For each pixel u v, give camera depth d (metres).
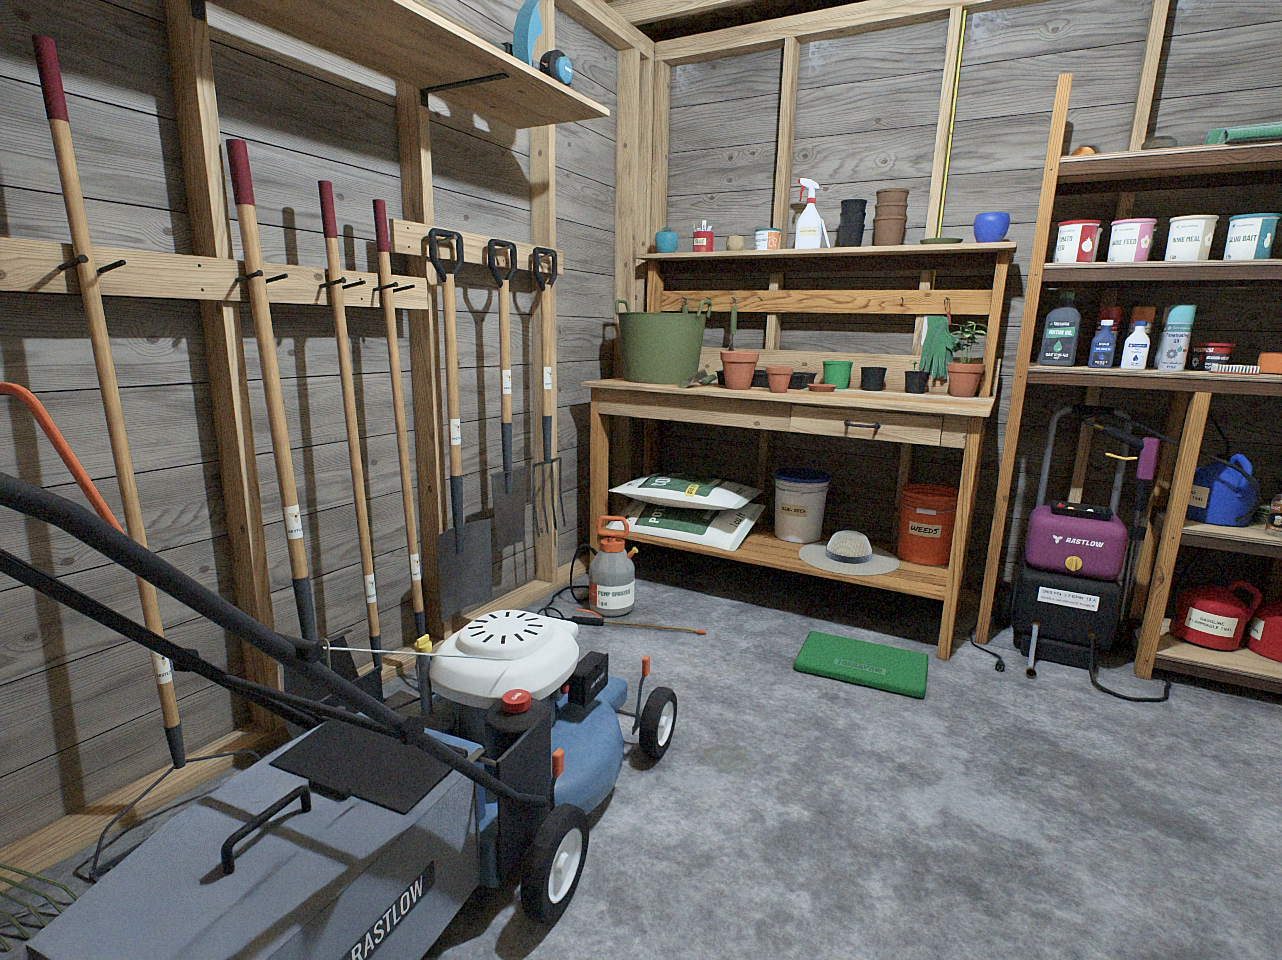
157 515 1.515
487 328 2.375
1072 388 2.515
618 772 1.553
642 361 2.717
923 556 2.544
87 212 1.332
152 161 1.418
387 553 2.111
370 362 1.962
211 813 1.047
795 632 2.473
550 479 2.686
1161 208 2.294
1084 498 2.563
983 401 2.337
